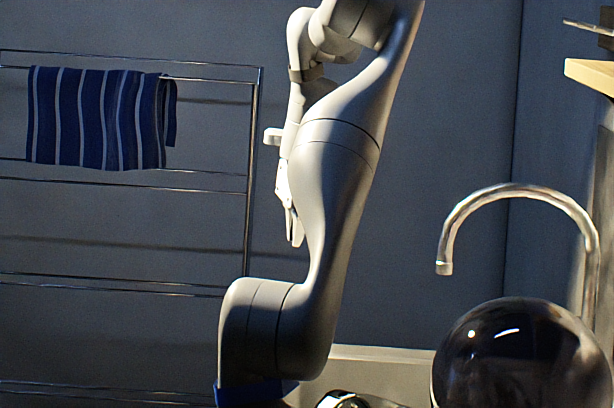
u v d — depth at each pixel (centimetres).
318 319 145.0
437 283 354.6
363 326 354.9
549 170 302.4
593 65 170.3
